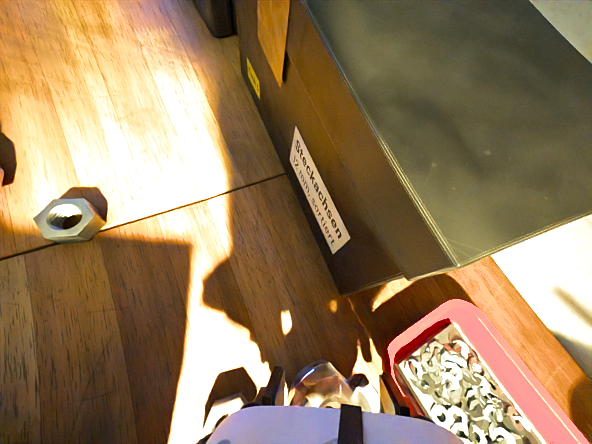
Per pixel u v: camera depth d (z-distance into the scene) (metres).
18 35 0.283
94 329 0.201
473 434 0.200
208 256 0.231
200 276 0.224
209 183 0.256
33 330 0.197
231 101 0.297
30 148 0.244
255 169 0.270
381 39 0.137
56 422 0.182
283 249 0.243
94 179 0.242
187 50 0.313
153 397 0.191
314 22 0.135
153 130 0.269
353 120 0.127
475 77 0.136
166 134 0.269
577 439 0.201
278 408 0.118
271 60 0.201
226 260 0.232
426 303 0.244
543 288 0.267
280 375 0.176
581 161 0.123
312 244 0.249
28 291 0.205
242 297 0.222
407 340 0.206
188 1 0.341
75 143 0.251
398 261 0.129
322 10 0.138
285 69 0.189
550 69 0.144
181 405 0.192
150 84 0.288
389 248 0.132
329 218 0.198
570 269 0.243
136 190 0.243
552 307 0.267
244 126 0.288
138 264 0.221
